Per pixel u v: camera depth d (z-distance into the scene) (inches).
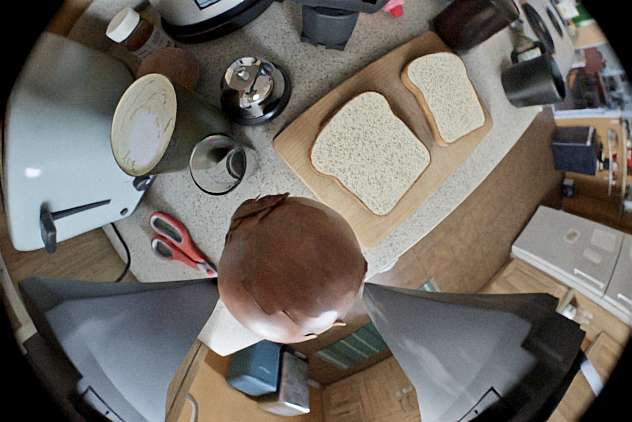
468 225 50.47
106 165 3.74
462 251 52.66
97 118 2.92
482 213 50.03
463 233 50.97
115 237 7.96
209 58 6.35
